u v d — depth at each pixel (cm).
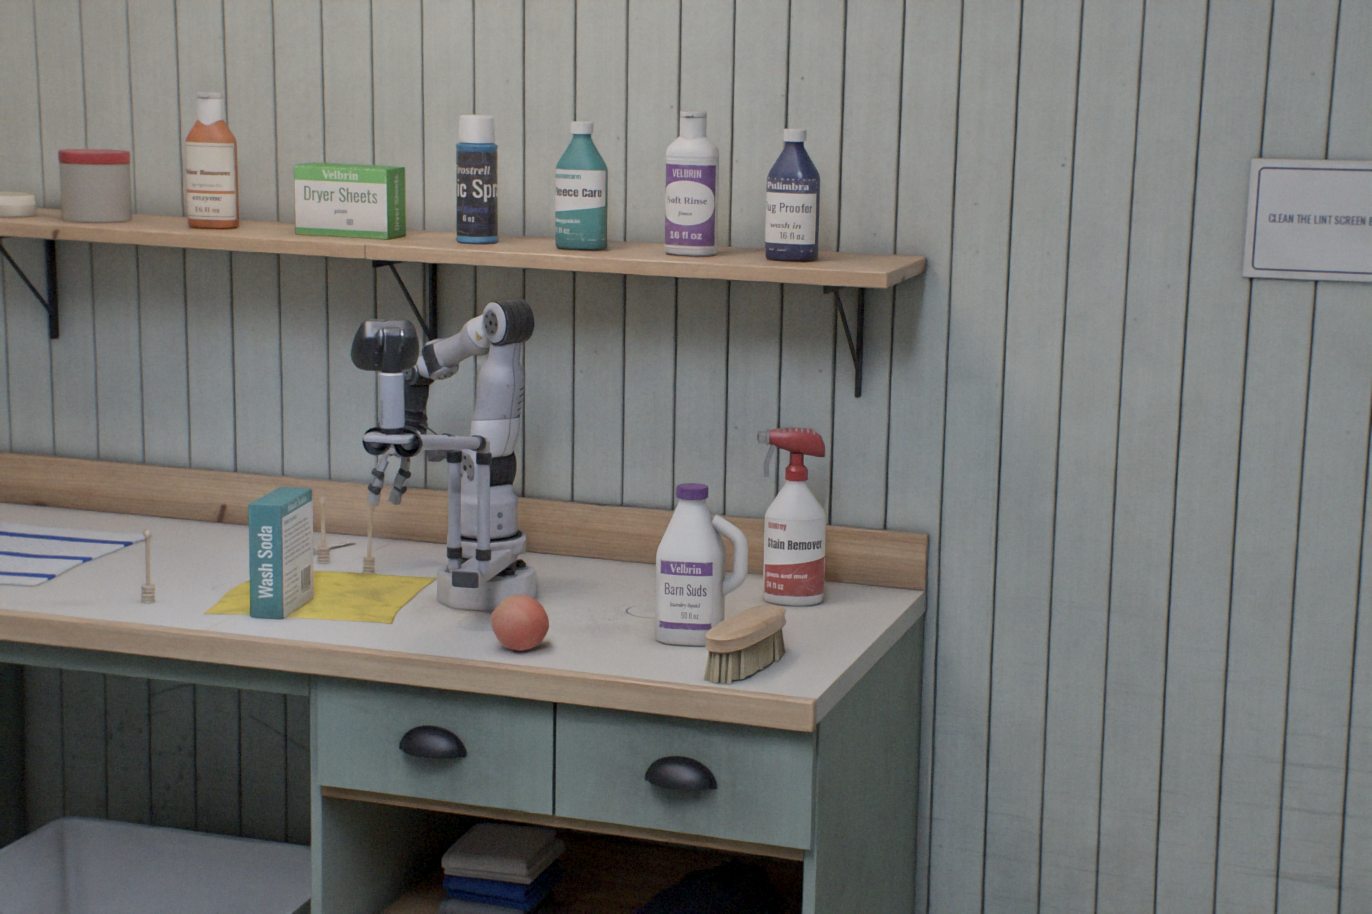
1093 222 343.4
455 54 371.9
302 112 382.4
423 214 378.8
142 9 388.6
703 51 358.3
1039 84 342.5
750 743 306.6
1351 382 335.5
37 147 399.7
